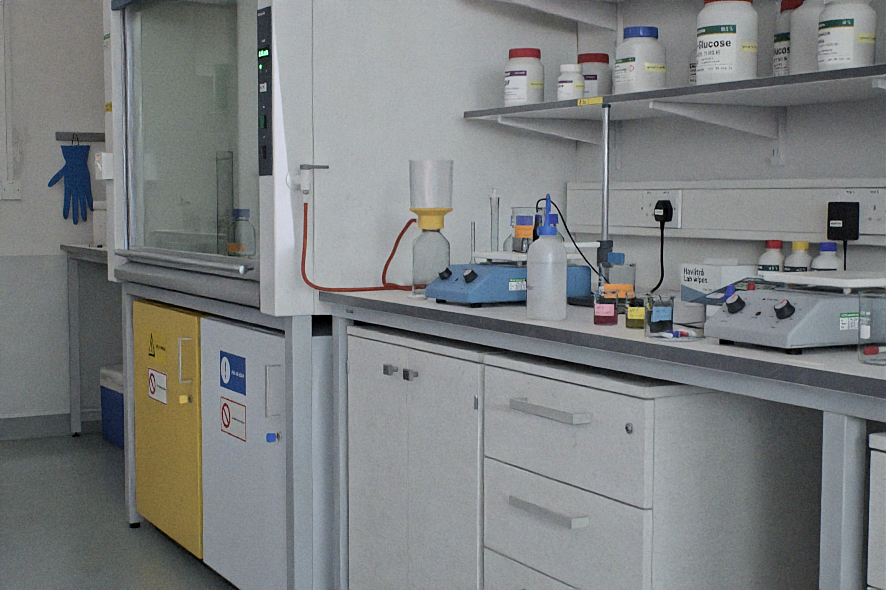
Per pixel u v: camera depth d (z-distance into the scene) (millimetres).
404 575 2826
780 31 2520
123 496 4874
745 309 1929
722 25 2399
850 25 2131
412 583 2794
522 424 2385
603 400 2163
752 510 2190
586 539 2220
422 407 2725
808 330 1821
